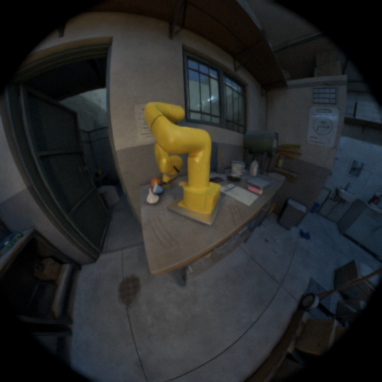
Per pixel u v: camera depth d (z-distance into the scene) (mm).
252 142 770
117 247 927
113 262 729
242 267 703
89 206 887
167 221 311
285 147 850
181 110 277
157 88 352
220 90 550
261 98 725
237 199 408
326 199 767
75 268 463
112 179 2869
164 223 302
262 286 460
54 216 312
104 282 490
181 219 319
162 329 245
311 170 616
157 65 247
